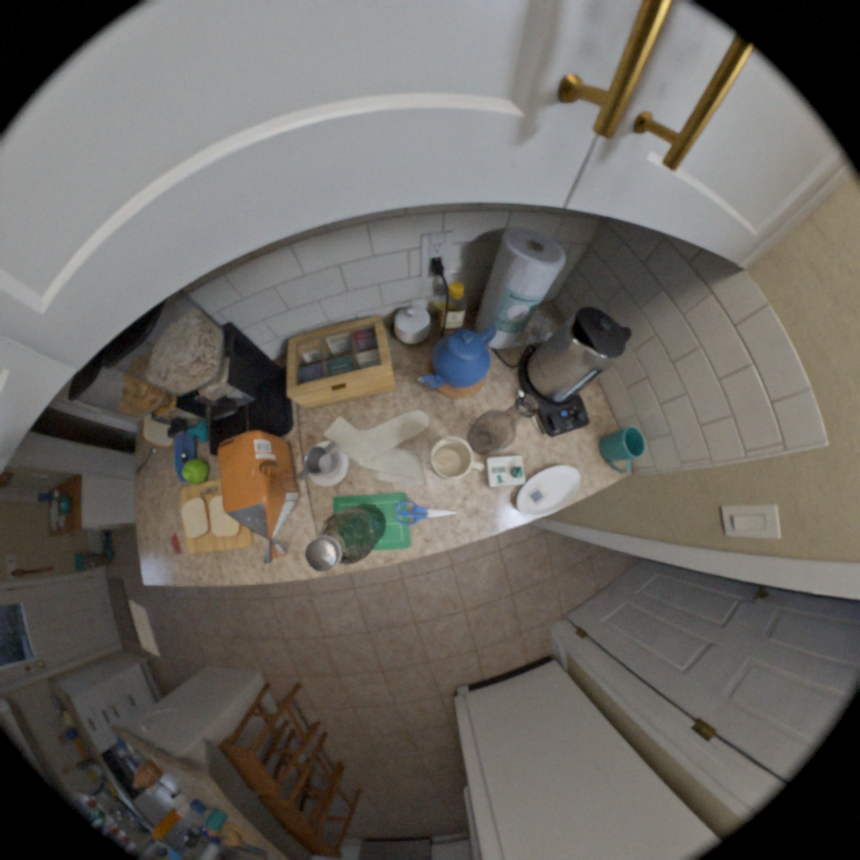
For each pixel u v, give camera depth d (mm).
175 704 524
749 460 192
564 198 94
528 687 856
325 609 1193
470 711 806
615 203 92
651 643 584
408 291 510
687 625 522
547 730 541
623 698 443
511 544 1288
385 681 1057
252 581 444
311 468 464
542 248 334
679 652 442
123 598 1065
